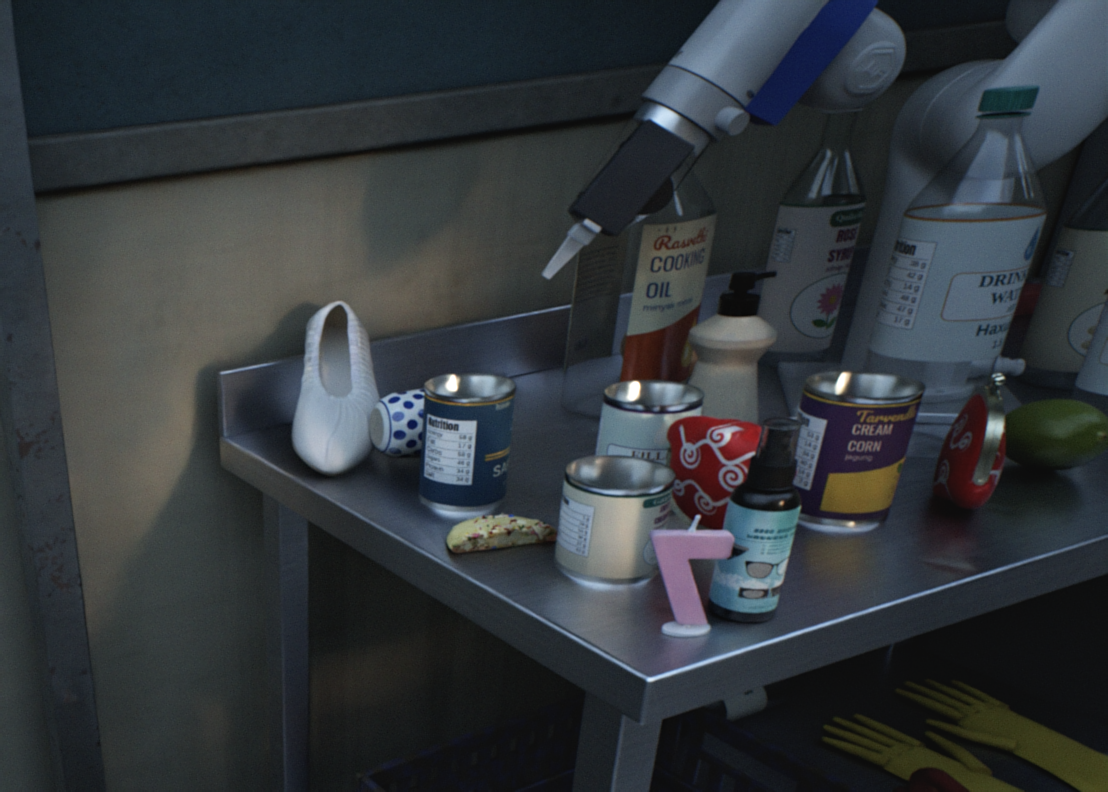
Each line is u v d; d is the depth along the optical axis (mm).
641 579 784
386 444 1010
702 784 1444
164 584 1276
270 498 1165
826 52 826
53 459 1059
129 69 1013
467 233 1228
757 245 1399
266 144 1081
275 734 1318
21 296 978
